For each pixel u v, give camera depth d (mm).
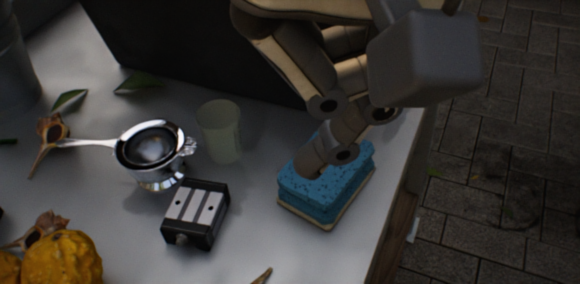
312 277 424
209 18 516
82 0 587
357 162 461
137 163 500
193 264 442
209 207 456
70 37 736
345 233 453
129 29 593
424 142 1089
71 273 382
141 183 504
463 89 102
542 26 2018
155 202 496
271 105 590
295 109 581
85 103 620
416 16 100
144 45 606
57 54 705
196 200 461
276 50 168
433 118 1030
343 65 192
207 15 514
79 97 630
